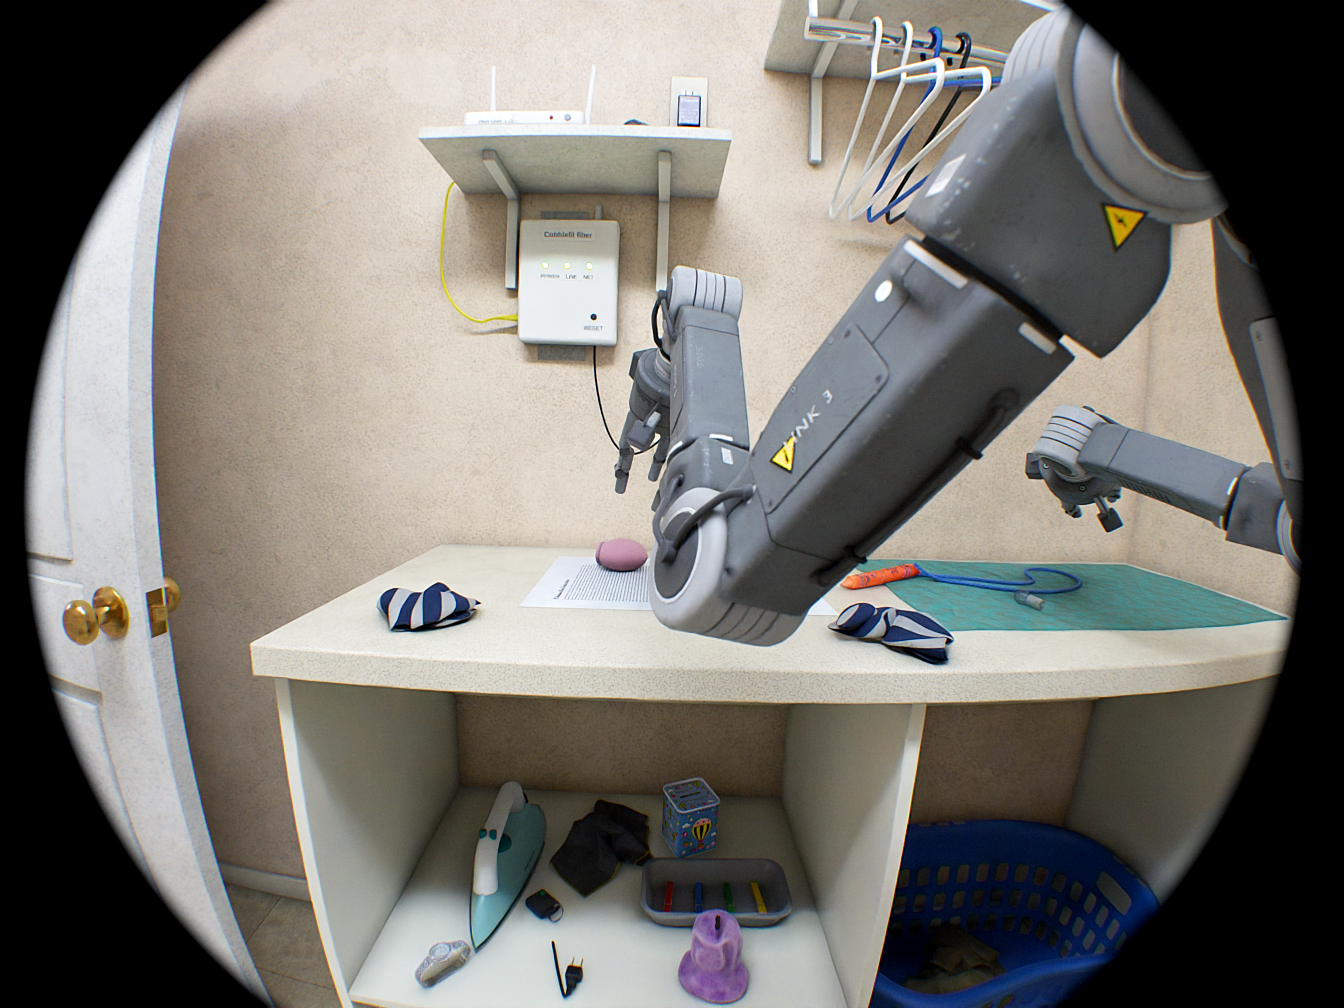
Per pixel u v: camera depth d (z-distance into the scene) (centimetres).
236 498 107.2
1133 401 105.8
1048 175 18.5
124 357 53.1
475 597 74.5
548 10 95.8
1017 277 20.4
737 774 115.2
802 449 28.8
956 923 119.9
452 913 80.9
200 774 115.3
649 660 55.7
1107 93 15.8
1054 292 20.3
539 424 105.9
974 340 21.7
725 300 53.9
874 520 29.1
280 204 100.0
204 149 98.0
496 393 105.1
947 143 99.5
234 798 116.0
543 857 95.3
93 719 59.7
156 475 106.5
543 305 98.8
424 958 67.8
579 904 85.0
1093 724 112.8
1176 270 95.0
